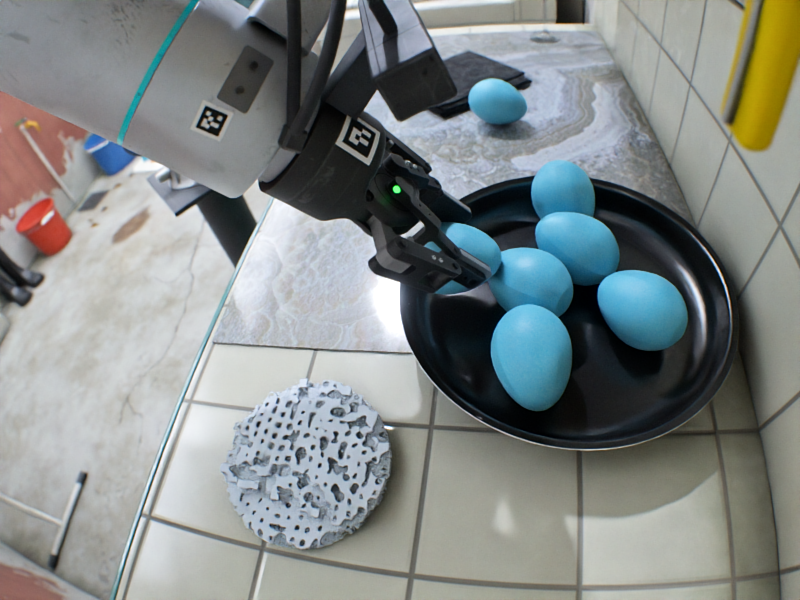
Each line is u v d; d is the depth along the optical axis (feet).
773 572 0.690
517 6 2.885
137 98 0.561
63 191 7.943
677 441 0.937
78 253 7.026
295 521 0.950
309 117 0.622
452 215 1.187
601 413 1.011
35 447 4.587
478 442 1.040
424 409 1.118
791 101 0.721
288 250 1.566
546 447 1.000
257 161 0.689
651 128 1.711
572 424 1.009
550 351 0.944
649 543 0.814
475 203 1.402
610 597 0.764
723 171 1.104
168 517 1.027
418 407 1.124
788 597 0.618
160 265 6.286
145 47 0.524
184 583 0.913
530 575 0.830
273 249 1.585
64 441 4.588
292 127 0.646
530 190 1.420
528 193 1.428
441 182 1.660
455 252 0.970
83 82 0.518
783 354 0.818
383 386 1.179
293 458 1.027
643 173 1.524
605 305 1.072
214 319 1.429
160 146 0.641
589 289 1.241
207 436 1.164
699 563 0.757
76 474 4.283
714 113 1.117
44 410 4.937
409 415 1.115
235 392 1.241
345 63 0.722
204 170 0.695
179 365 5.032
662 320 0.950
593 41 2.341
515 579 0.830
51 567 3.582
